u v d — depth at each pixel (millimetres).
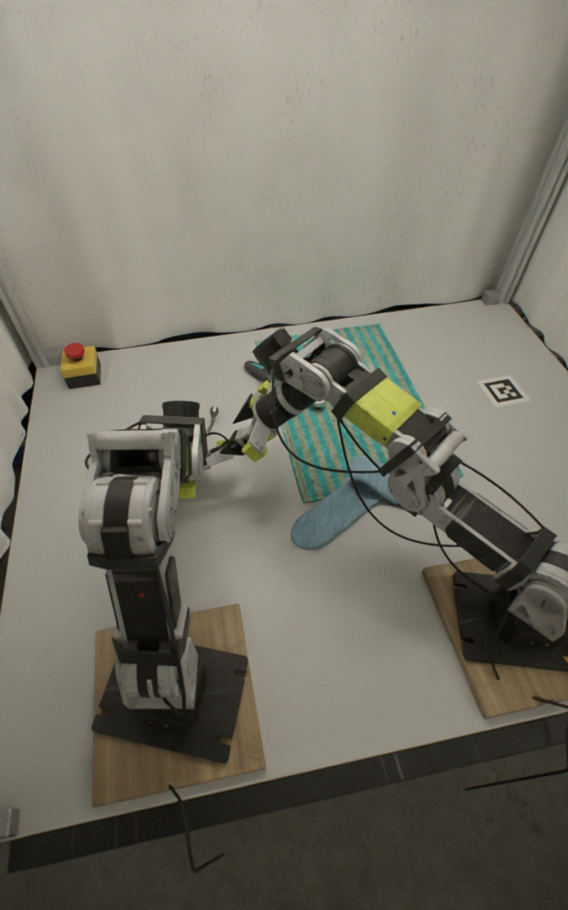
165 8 687
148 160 835
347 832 1218
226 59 737
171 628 420
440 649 678
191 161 844
